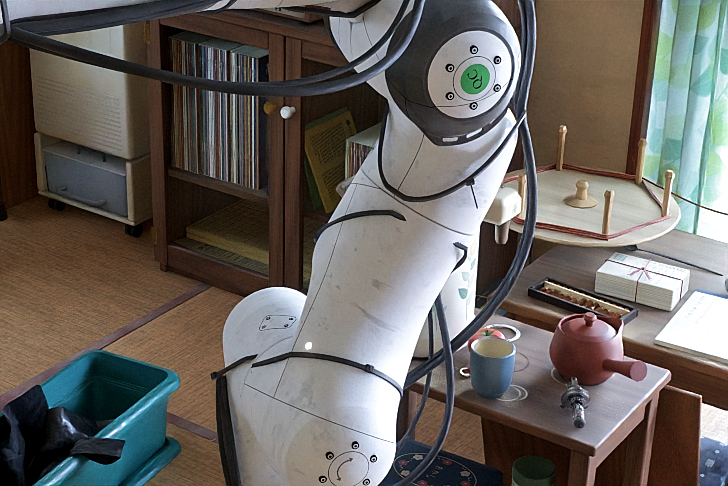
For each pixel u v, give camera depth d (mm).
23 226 3733
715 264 2827
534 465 2346
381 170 1154
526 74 1157
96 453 2513
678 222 3113
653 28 2983
